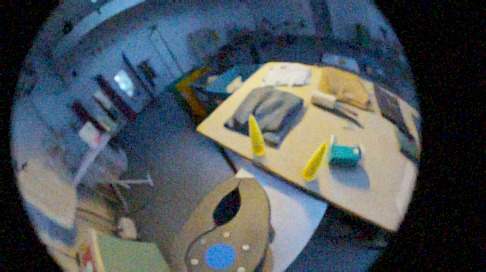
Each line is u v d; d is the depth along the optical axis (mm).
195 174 1316
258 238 54
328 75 403
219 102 1104
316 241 441
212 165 1313
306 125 364
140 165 1842
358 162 169
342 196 173
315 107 391
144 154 2010
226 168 1222
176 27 3443
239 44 5303
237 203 122
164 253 755
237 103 608
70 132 1347
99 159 1279
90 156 844
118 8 1433
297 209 242
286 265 146
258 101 475
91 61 2065
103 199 1281
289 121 393
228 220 111
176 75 4255
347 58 1239
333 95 366
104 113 3026
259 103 474
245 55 3724
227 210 109
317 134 323
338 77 377
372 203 92
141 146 2256
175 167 1503
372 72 723
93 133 872
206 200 102
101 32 1815
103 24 1695
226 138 480
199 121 1972
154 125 2629
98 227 761
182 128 2039
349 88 324
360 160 163
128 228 849
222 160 1307
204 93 1280
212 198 103
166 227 970
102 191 1375
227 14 4401
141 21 2541
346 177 194
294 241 186
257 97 493
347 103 316
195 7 3384
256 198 91
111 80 2825
